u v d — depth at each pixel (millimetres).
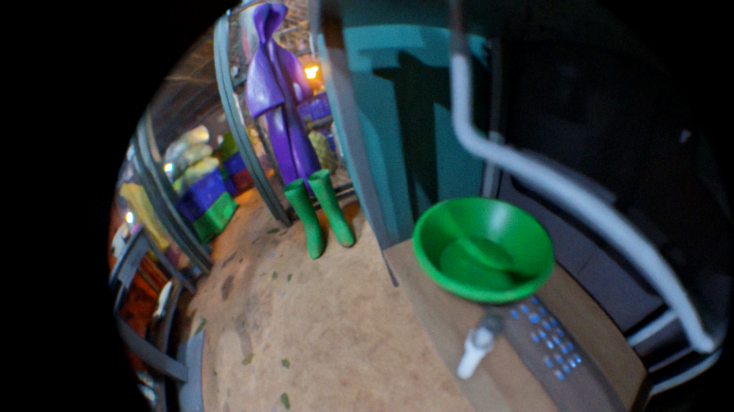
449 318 373
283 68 443
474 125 493
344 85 216
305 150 757
